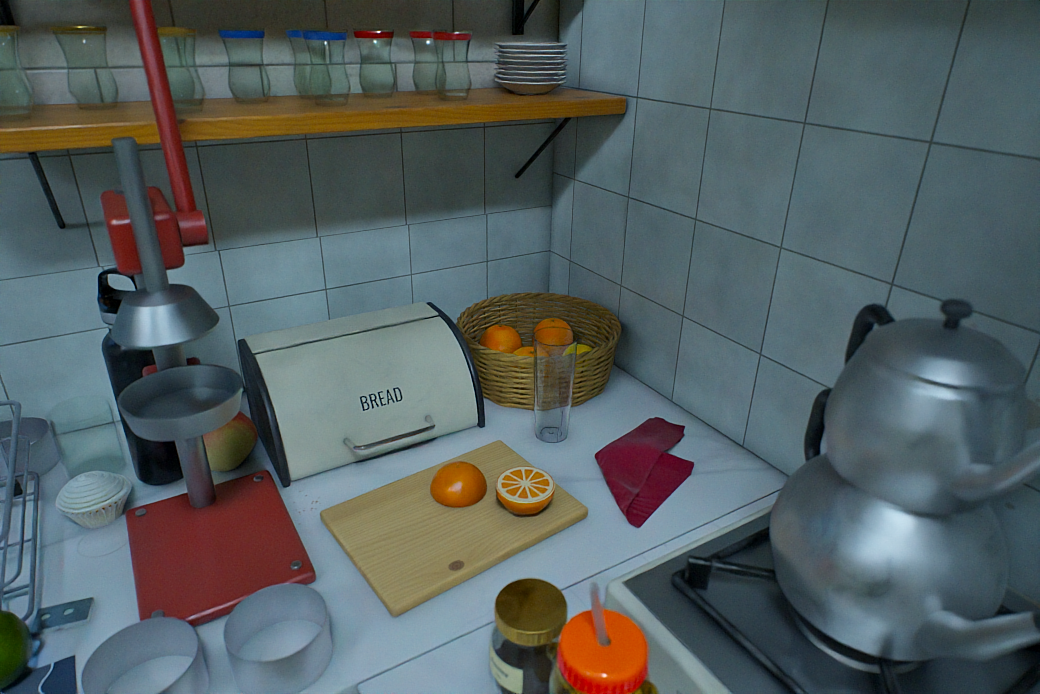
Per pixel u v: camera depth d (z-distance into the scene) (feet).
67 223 2.935
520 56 3.254
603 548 2.615
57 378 3.147
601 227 3.824
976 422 1.460
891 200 2.379
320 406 2.966
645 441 3.162
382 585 2.356
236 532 2.584
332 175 3.444
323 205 3.478
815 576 1.703
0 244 2.841
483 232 4.033
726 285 3.120
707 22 2.892
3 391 3.054
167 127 2.031
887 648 1.672
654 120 3.287
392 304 3.902
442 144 3.686
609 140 3.604
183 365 2.473
